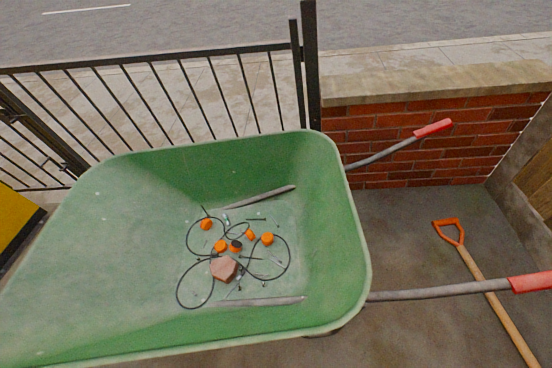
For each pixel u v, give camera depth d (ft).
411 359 2.815
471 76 2.951
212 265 2.543
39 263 2.096
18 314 1.863
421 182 4.285
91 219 2.505
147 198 2.942
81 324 2.001
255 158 2.997
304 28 2.521
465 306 3.116
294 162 3.037
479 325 2.973
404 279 3.389
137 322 2.179
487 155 3.789
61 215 2.381
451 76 2.988
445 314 3.077
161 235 2.808
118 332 2.035
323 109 3.158
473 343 2.863
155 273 2.551
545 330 2.887
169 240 2.825
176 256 2.746
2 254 4.013
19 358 1.662
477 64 3.124
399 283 3.360
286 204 3.127
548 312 3.001
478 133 3.456
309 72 2.874
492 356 2.772
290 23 2.521
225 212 3.123
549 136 3.049
